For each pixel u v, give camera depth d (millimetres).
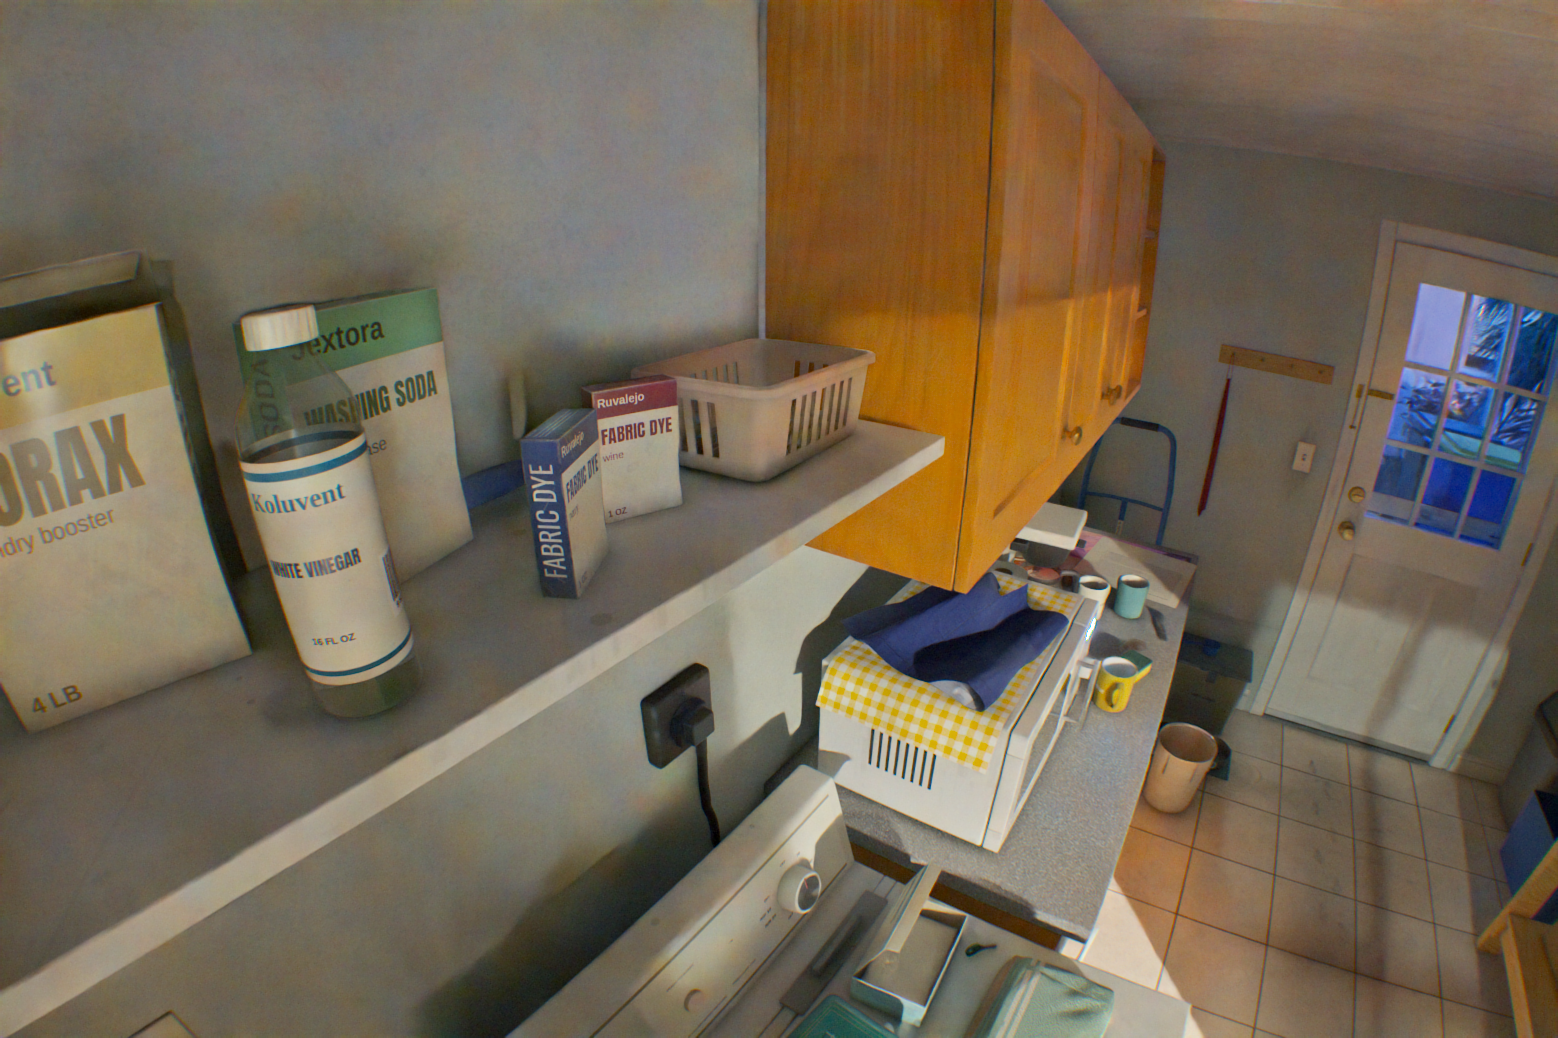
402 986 620
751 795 1198
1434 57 782
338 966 548
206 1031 423
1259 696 2605
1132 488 2705
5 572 231
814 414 647
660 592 435
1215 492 2504
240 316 395
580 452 419
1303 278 2057
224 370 394
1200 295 2301
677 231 734
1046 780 1211
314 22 366
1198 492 2545
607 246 661
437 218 503
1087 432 1337
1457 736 2097
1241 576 2535
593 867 869
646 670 876
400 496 424
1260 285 2158
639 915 988
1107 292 1244
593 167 617
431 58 450
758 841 889
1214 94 1434
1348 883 1771
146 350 265
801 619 1191
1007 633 1158
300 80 375
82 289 232
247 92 347
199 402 384
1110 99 1002
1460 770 2114
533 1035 607
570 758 791
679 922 763
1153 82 1439
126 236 313
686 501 572
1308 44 920
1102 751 1275
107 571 274
